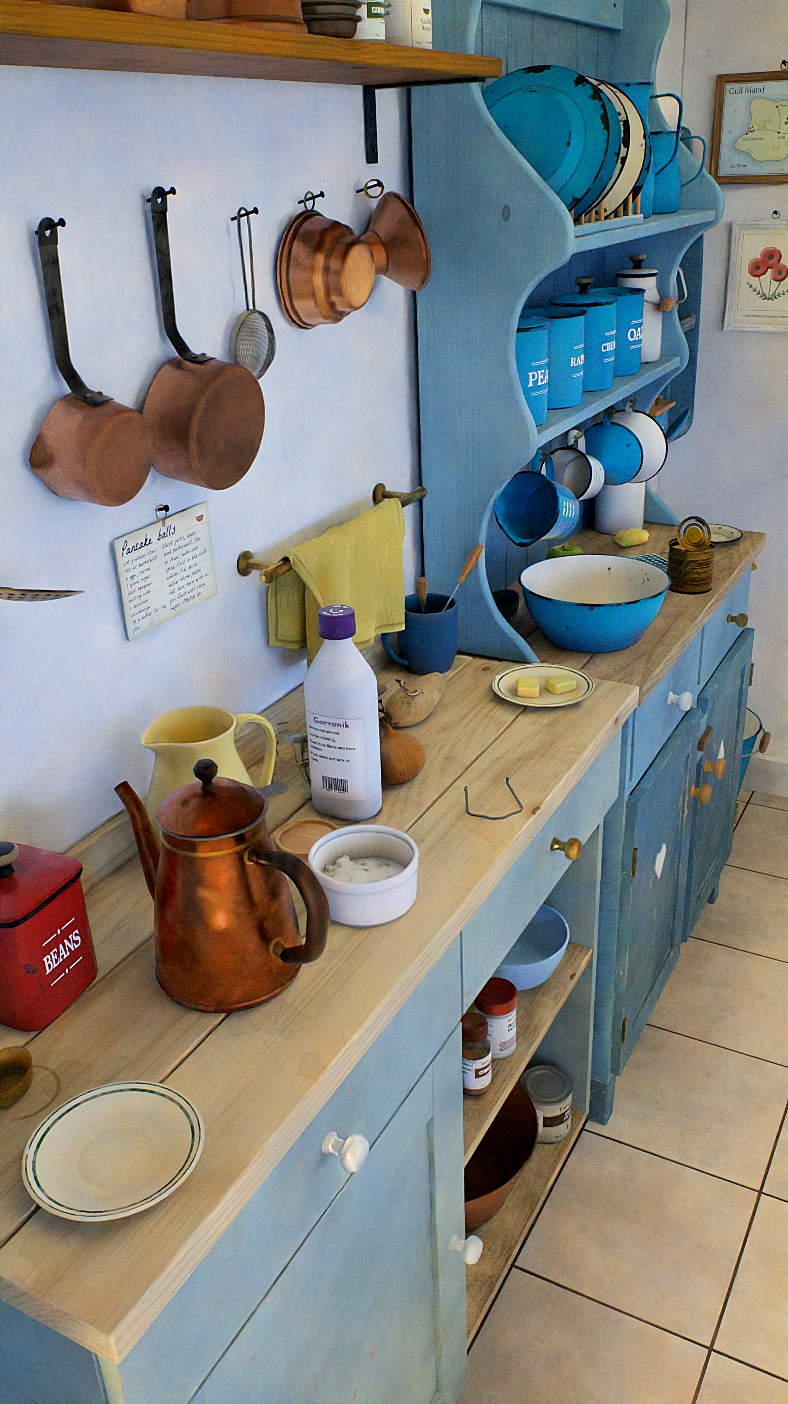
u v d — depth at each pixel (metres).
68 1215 0.768
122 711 1.168
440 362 1.531
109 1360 0.718
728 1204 1.798
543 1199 1.721
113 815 1.185
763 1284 1.668
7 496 0.982
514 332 1.472
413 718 1.430
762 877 2.600
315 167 1.294
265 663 1.386
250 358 1.210
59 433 0.981
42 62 0.890
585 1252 1.730
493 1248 1.630
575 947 1.716
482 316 1.477
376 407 1.512
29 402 0.985
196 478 1.113
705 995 2.246
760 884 2.576
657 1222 1.774
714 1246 1.730
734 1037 2.137
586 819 1.486
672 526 2.235
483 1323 1.633
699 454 2.685
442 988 1.142
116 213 1.035
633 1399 1.521
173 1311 0.797
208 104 1.118
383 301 1.479
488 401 1.520
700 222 1.896
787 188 2.370
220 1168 0.822
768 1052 2.098
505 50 1.590
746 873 2.617
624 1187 1.837
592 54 1.865
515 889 1.285
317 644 1.342
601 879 1.745
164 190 1.063
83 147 0.987
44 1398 0.825
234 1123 0.860
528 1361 1.576
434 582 1.675
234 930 0.942
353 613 1.165
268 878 0.957
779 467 2.607
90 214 1.008
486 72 1.263
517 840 1.207
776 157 2.347
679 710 1.860
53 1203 0.779
